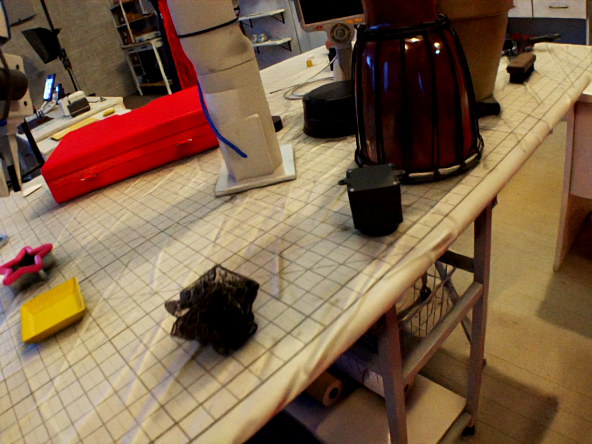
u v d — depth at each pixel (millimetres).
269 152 665
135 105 6628
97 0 6843
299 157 725
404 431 751
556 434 1041
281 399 337
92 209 766
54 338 464
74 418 354
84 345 442
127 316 469
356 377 1178
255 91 621
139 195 762
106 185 846
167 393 361
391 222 463
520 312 1466
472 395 1007
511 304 1511
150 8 6724
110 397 369
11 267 604
